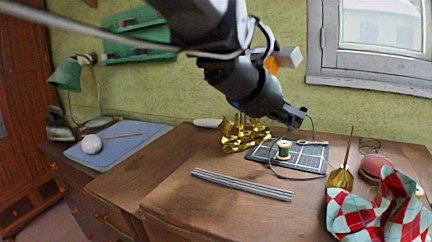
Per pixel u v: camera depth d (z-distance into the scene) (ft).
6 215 2.869
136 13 2.504
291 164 1.401
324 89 1.939
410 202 0.578
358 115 1.867
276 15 1.875
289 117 1.226
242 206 1.086
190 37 0.604
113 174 1.623
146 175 1.606
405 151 1.481
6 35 2.659
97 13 2.871
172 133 2.341
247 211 1.049
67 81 2.378
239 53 0.712
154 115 3.071
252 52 1.133
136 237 1.420
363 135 1.906
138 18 2.520
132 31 2.639
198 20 0.518
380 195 0.796
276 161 1.453
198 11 0.490
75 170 1.999
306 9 1.751
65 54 3.672
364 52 1.740
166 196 1.189
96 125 2.980
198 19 0.515
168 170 1.664
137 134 2.521
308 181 1.227
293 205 1.054
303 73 1.977
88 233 3.002
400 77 1.619
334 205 0.842
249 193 1.180
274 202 1.092
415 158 1.358
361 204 0.704
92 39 3.125
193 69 2.502
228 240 0.903
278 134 1.874
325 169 1.304
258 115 1.021
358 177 1.192
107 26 2.686
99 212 1.502
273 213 1.018
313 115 2.082
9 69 2.910
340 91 1.873
